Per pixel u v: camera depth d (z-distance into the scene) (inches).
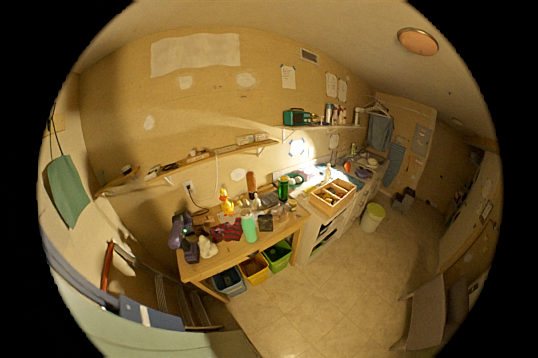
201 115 25.54
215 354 9.20
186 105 22.25
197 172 31.77
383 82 40.60
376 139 72.38
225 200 31.98
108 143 13.34
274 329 31.88
